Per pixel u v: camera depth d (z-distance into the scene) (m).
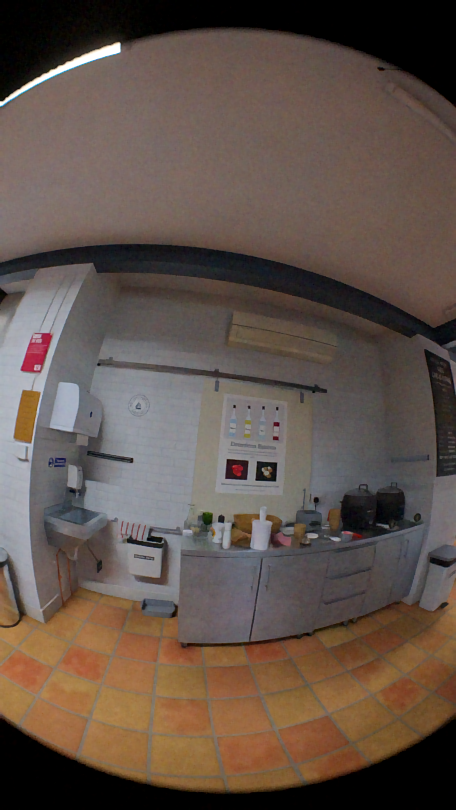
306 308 2.317
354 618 1.244
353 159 0.590
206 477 1.838
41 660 0.434
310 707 0.432
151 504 1.765
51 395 1.262
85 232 1.268
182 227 1.348
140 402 1.923
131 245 1.483
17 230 0.973
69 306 1.295
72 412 1.307
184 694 0.574
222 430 1.939
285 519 1.771
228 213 1.202
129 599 1.515
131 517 1.711
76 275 1.352
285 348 2.125
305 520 1.656
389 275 1.456
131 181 0.877
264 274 1.666
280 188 0.940
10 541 0.898
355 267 1.506
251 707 0.493
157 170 0.822
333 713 0.336
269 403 2.055
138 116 0.404
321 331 2.114
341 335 2.439
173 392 1.990
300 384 2.143
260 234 1.377
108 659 0.718
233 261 1.649
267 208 1.121
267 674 0.783
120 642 0.926
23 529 0.948
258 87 0.263
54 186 0.721
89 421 1.524
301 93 0.258
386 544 1.346
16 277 1.333
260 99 0.341
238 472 1.887
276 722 0.355
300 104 0.332
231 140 0.628
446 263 1.019
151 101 0.319
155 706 0.433
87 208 1.025
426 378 1.724
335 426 2.176
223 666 0.869
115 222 1.228
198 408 1.997
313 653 0.946
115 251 1.514
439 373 1.757
